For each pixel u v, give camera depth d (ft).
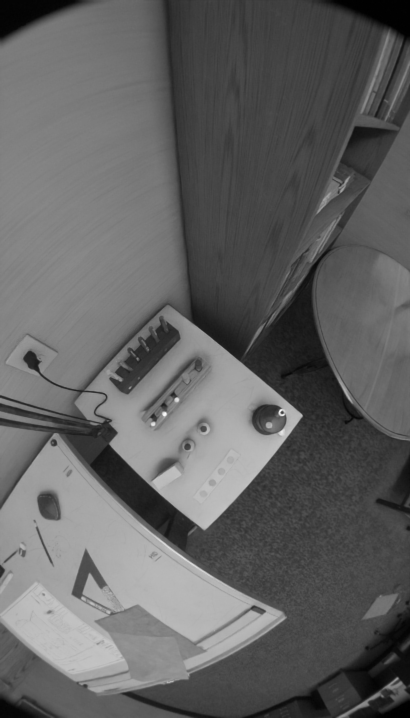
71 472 1.668
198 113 0.669
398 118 0.792
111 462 4.532
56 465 1.678
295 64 0.232
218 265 1.847
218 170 0.986
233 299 2.143
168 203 1.387
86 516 1.562
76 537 1.492
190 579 1.419
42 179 0.606
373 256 3.126
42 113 0.326
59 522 1.522
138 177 1.019
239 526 4.170
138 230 1.389
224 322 2.726
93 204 0.952
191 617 1.272
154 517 4.215
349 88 0.227
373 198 3.338
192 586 1.395
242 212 1.176
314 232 1.452
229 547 4.022
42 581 1.275
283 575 3.745
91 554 1.451
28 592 1.179
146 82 0.462
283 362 5.169
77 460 1.708
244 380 2.234
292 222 1.002
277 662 2.552
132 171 0.952
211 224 1.455
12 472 1.823
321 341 2.644
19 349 1.171
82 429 2.848
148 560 1.468
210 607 1.316
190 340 2.343
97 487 1.644
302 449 4.629
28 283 0.965
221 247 1.612
